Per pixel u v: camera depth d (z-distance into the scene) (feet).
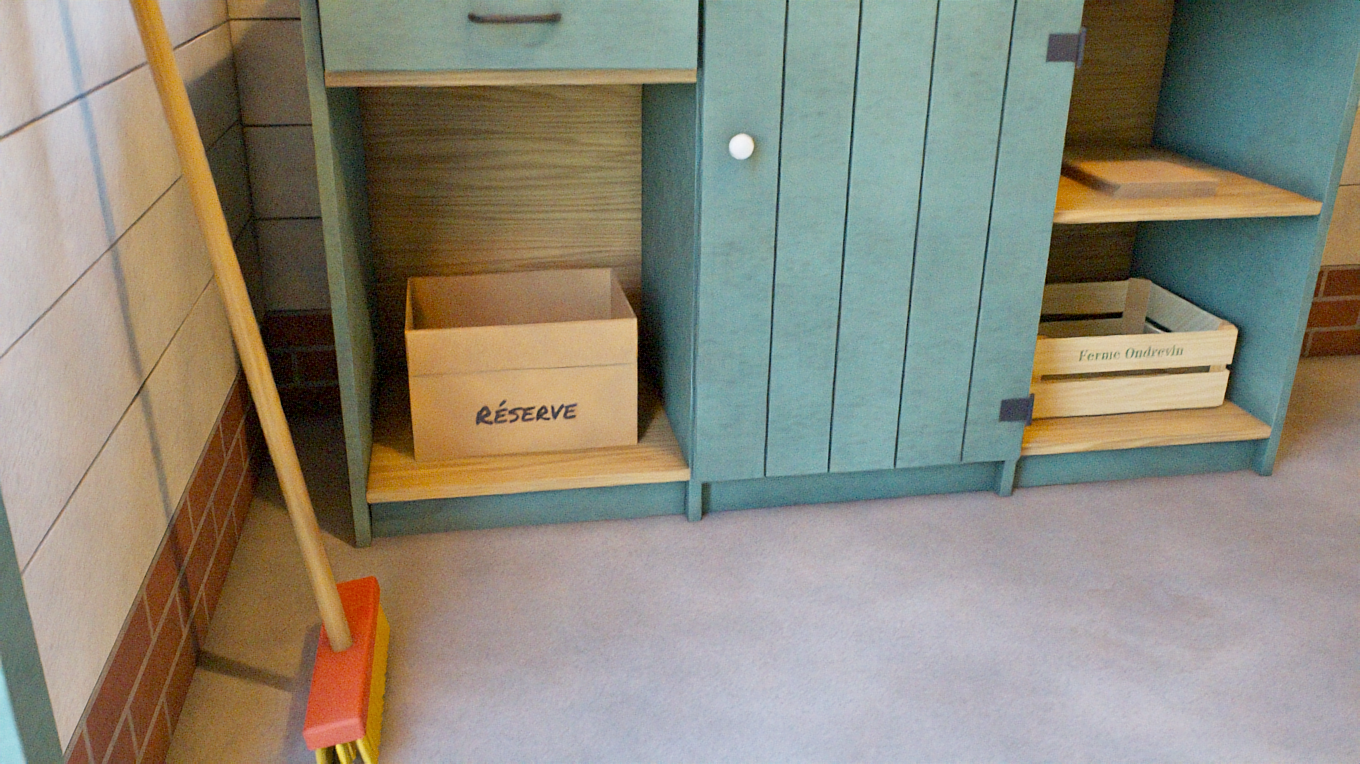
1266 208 6.035
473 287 6.650
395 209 6.827
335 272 5.245
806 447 5.971
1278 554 5.875
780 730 4.550
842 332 5.757
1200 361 6.658
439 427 5.959
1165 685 4.857
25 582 3.113
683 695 4.743
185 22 5.324
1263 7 6.451
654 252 6.699
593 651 5.014
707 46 5.106
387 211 6.822
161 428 4.529
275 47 6.417
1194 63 7.084
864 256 5.625
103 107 4.022
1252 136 6.600
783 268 5.573
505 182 6.888
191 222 5.223
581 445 6.163
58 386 3.449
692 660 4.965
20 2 3.319
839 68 5.257
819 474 6.234
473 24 4.888
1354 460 6.914
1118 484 6.571
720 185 5.356
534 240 7.054
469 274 6.648
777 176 5.393
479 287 6.657
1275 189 6.365
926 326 5.835
